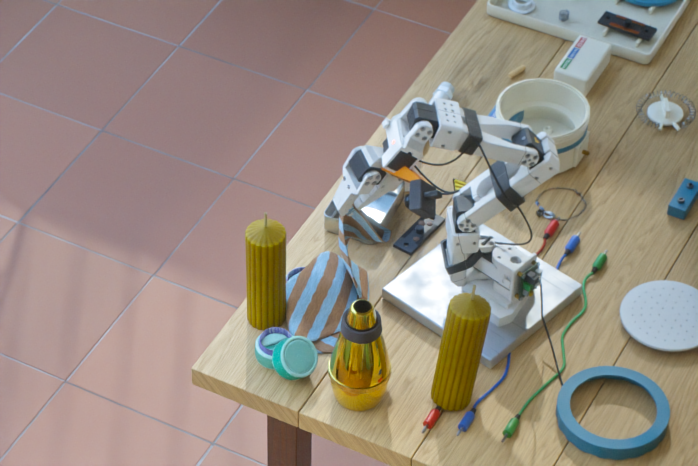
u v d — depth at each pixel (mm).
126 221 3876
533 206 2683
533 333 2524
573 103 2744
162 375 3605
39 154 4014
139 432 3516
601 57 2836
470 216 2440
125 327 3687
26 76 4178
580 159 2726
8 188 3949
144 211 3894
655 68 2867
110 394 3578
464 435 2418
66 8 4328
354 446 2438
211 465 3462
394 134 2372
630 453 2381
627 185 2705
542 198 2692
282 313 2535
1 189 3948
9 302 3738
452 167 2739
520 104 2768
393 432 2425
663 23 2929
